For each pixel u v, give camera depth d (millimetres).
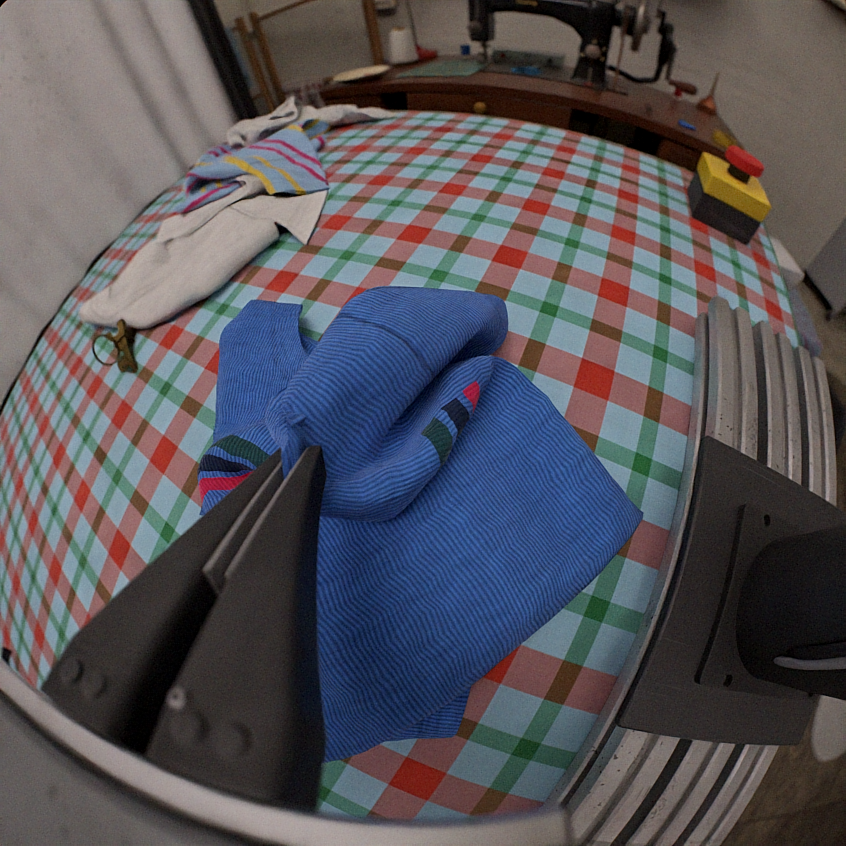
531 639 130
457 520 128
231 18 495
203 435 186
